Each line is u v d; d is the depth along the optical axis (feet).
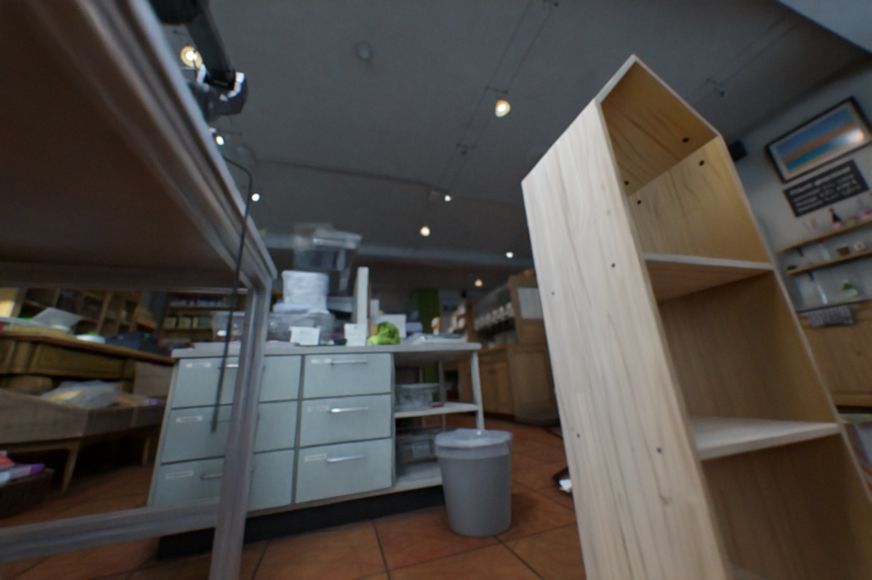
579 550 2.751
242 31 7.612
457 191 14.488
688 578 1.474
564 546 2.832
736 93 10.253
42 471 5.354
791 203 10.656
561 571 2.469
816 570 1.935
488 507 3.164
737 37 8.507
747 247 2.325
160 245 2.304
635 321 1.789
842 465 1.851
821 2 7.236
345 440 3.740
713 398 2.500
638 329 1.769
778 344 2.141
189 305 20.229
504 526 3.206
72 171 1.532
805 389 2.009
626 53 8.738
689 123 2.590
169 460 3.188
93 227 2.018
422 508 3.915
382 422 3.930
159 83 1.113
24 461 6.511
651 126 2.761
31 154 1.415
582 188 2.230
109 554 3.254
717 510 2.446
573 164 2.328
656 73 9.383
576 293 2.249
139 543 3.467
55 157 1.440
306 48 8.079
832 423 1.894
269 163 11.979
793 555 2.034
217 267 2.751
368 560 2.814
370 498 3.773
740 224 2.372
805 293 10.245
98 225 1.999
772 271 2.185
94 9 0.818
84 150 1.412
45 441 5.552
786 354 2.101
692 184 2.711
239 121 10.079
